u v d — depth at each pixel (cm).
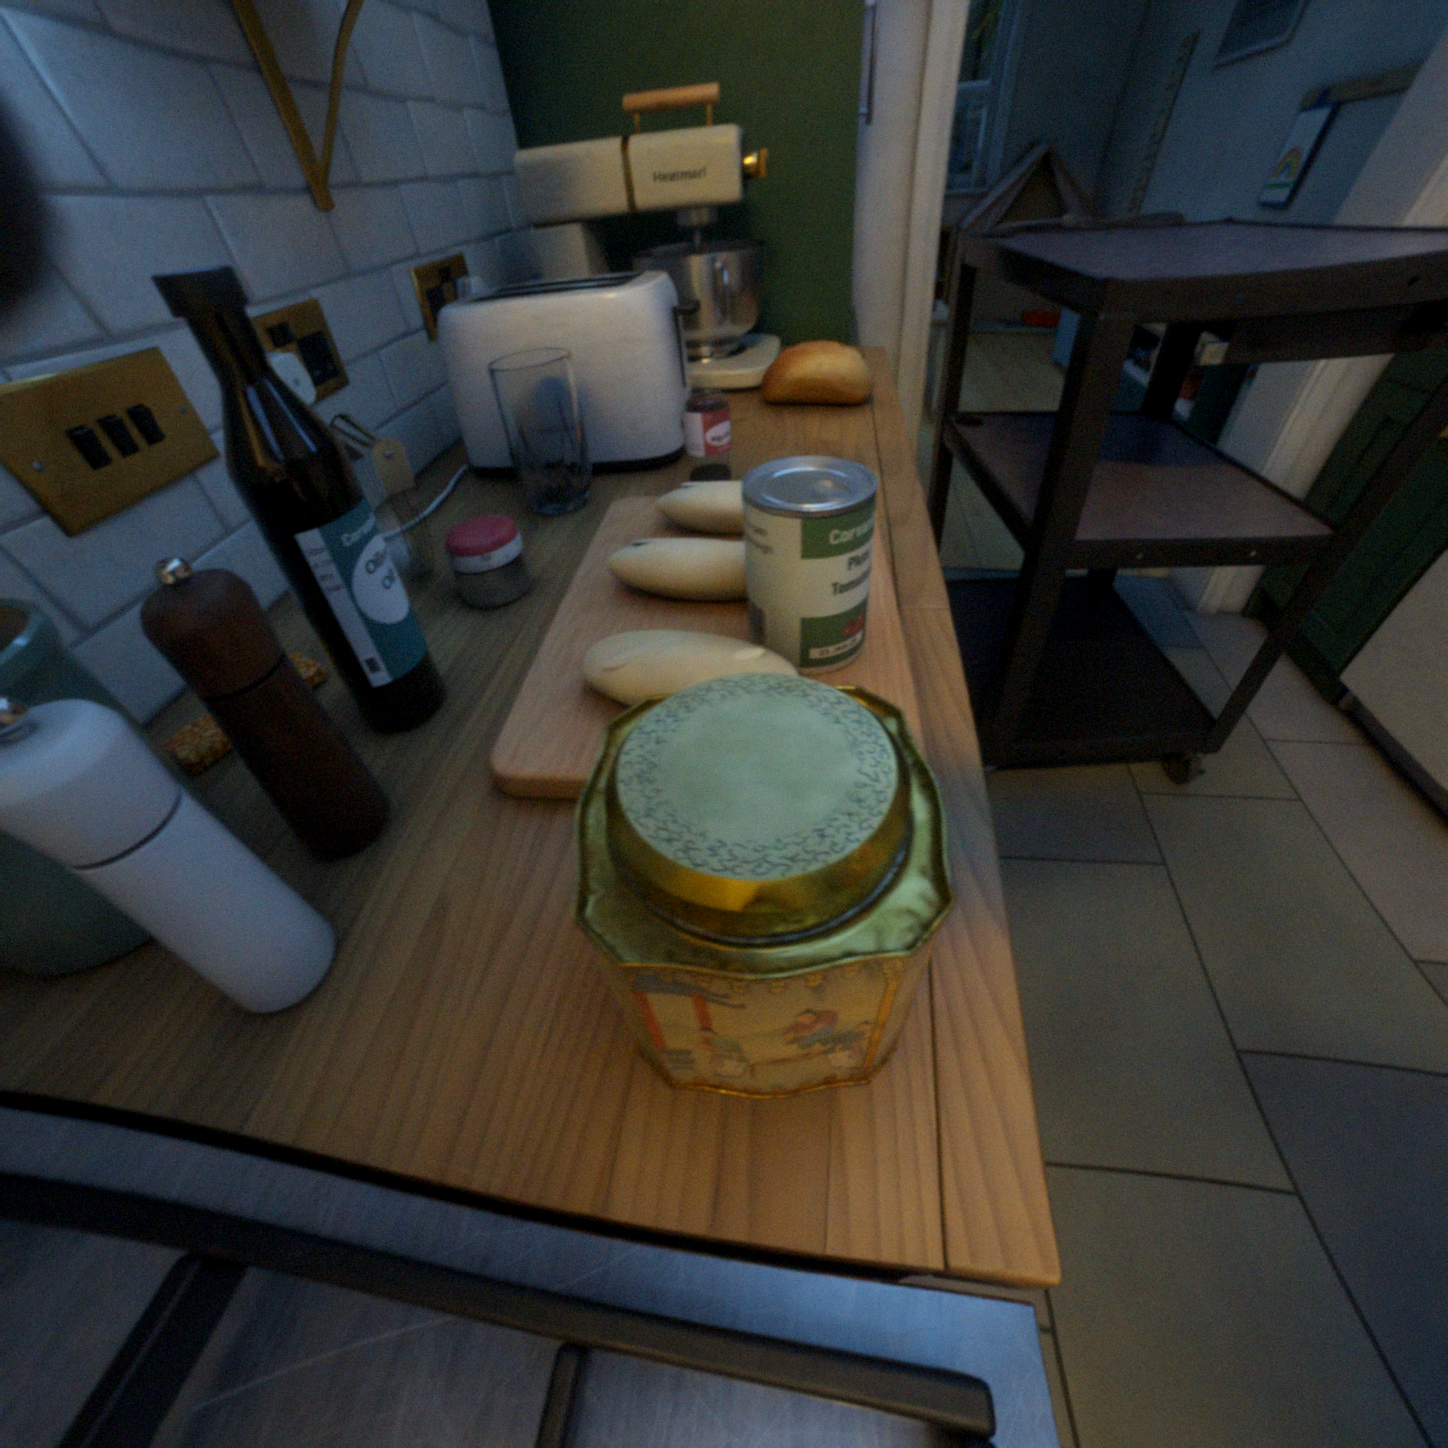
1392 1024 102.4
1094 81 396.2
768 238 99.5
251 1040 27.3
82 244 39.6
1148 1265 82.7
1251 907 120.3
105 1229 20.4
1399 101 207.9
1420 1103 94.1
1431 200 122.4
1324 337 81.0
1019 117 412.7
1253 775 144.6
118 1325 21.5
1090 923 122.0
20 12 37.3
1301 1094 96.0
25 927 27.1
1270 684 167.1
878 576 47.8
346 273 62.2
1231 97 290.0
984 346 447.5
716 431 59.7
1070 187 404.3
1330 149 231.9
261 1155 25.1
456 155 78.7
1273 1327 77.9
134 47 42.6
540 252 86.2
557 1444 16.1
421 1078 25.9
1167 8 352.7
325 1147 23.9
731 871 16.7
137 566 44.0
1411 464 87.7
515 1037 27.1
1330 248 83.8
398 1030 27.5
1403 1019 102.8
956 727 38.9
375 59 63.8
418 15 70.2
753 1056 21.3
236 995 26.6
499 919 31.6
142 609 24.6
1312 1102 95.1
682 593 45.4
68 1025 28.3
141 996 29.2
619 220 100.3
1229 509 106.8
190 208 46.1
